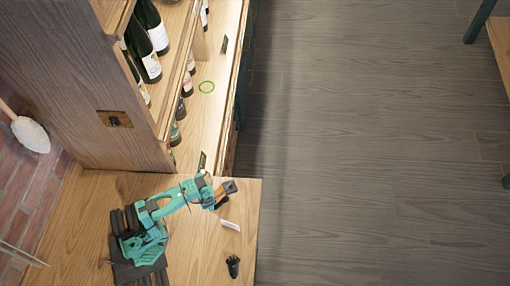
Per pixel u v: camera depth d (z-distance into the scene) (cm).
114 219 131.2
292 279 206.2
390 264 209.1
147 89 130.9
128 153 133.9
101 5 87.3
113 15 91.3
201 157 157.8
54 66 99.0
